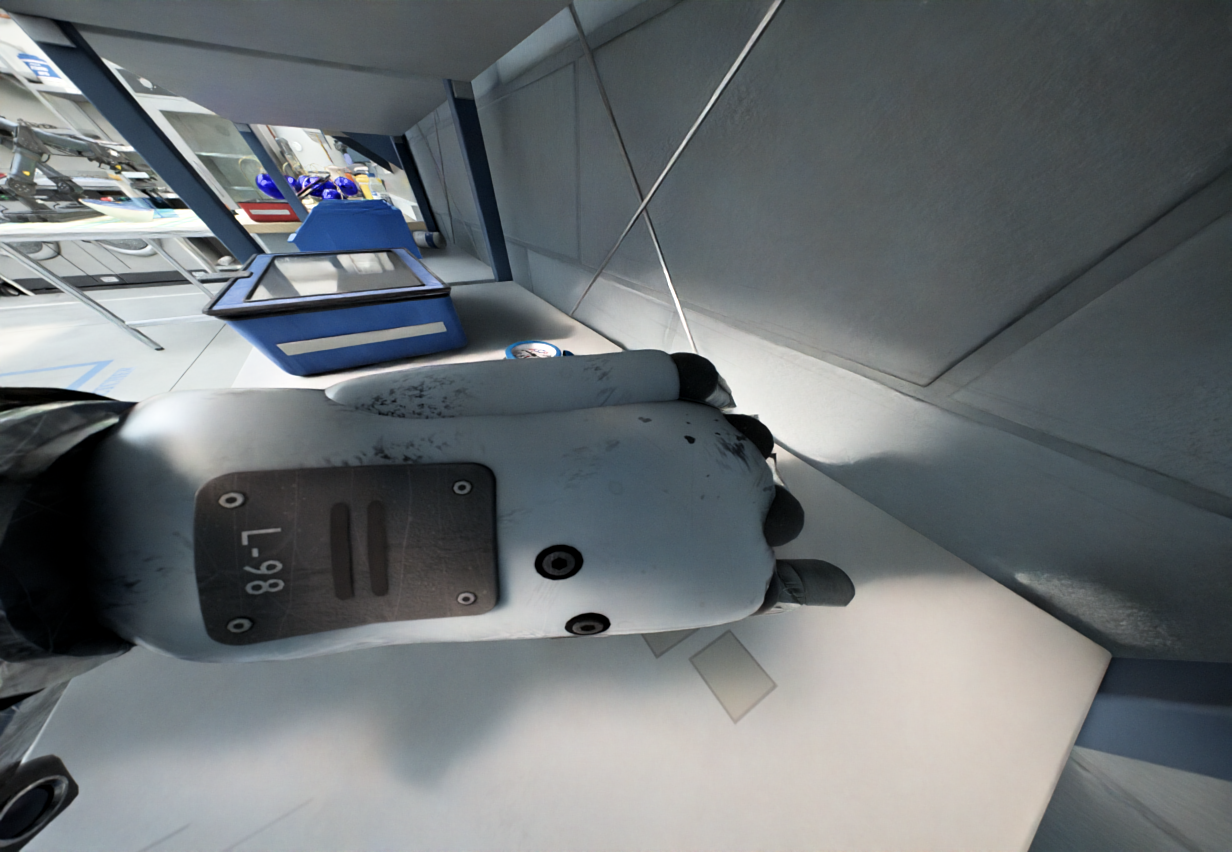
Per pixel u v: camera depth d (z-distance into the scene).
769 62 0.168
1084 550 0.151
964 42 0.118
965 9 0.115
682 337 0.324
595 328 0.484
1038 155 0.116
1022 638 0.139
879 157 0.150
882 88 0.140
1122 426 0.126
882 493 0.221
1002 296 0.137
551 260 0.506
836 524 0.185
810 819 0.097
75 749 0.105
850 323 0.191
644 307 0.357
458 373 0.059
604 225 0.350
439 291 0.297
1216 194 0.096
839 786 0.103
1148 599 0.141
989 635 0.140
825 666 0.129
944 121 0.130
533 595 0.051
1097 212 0.111
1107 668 0.133
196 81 0.437
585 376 0.059
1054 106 0.109
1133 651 0.152
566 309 0.544
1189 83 0.091
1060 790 0.210
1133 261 0.111
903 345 0.174
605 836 0.094
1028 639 0.139
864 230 0.166
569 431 0.054
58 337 1.931
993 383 0.151
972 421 0.165
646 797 0.100
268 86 0.449
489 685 0.121
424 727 0.111
